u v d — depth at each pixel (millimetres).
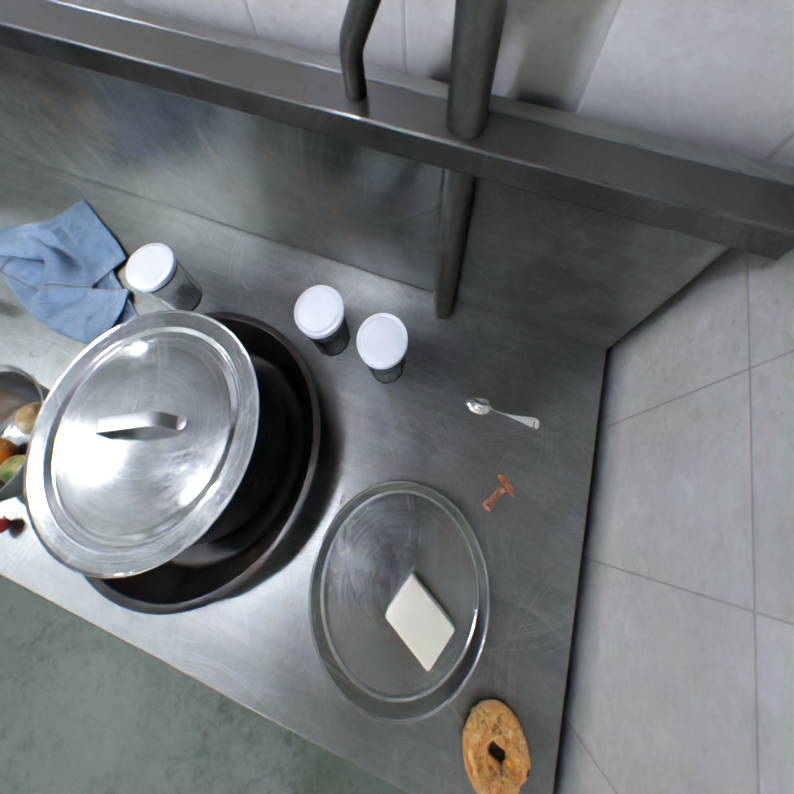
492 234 451
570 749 426
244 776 1002
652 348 480
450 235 418
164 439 388
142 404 401
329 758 1012
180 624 466
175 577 464
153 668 1089
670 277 409
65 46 370
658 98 301
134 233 677
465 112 287
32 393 550
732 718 250
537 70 315
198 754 1020
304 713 434
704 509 323
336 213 528
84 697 1068
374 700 430
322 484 521
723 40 257
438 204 440
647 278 422
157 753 1022
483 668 445
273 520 504
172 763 1014
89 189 715
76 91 501
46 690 1075
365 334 494
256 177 522
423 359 582
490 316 606
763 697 234
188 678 1079
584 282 466
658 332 476
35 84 520
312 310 508
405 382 570
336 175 460
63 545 355
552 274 475
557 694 435
